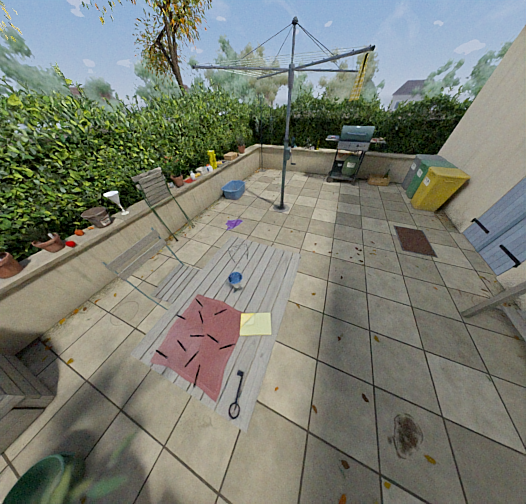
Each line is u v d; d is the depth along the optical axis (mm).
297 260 1080
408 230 2417
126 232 1871
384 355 1273
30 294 1318
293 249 2178
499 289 1676
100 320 1521
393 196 3248
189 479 874
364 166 3794
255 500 825
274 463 907
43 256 1396
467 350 1285
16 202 1393
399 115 3368
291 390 1131
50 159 1522
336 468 891
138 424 1028
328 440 963
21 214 1460
